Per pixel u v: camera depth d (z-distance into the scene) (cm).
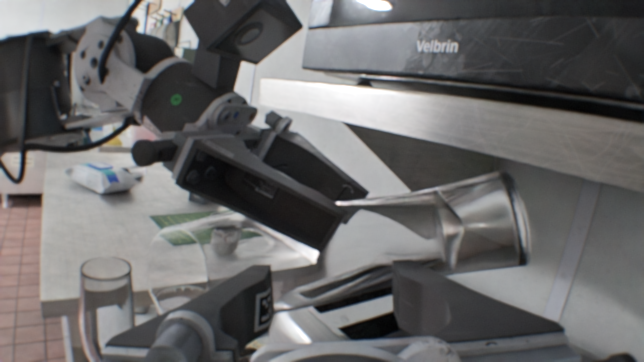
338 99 37.3
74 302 67.8
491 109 24.8
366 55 36.9
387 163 53.1
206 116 22.6
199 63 24.1
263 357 8.8
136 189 143.0
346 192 26.7
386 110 32.3
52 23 352.3
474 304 13.1
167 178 166.6
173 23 240.8
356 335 40.6
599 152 19.4
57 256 81.3
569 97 25.2
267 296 16.8
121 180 135.0
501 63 26.0
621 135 18.5
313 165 28.2
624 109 23.4
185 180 19.1
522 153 23.1
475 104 25.7
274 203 21.0
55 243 87.1
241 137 25.4
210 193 19.6
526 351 10.3
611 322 53.0
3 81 23.3
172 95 23.4
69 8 358.5
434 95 28.5
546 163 21.9
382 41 35.2
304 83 41.9
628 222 51.9
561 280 59.6
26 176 309.3
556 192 61.1
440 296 14.1
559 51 22.8
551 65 23.2
